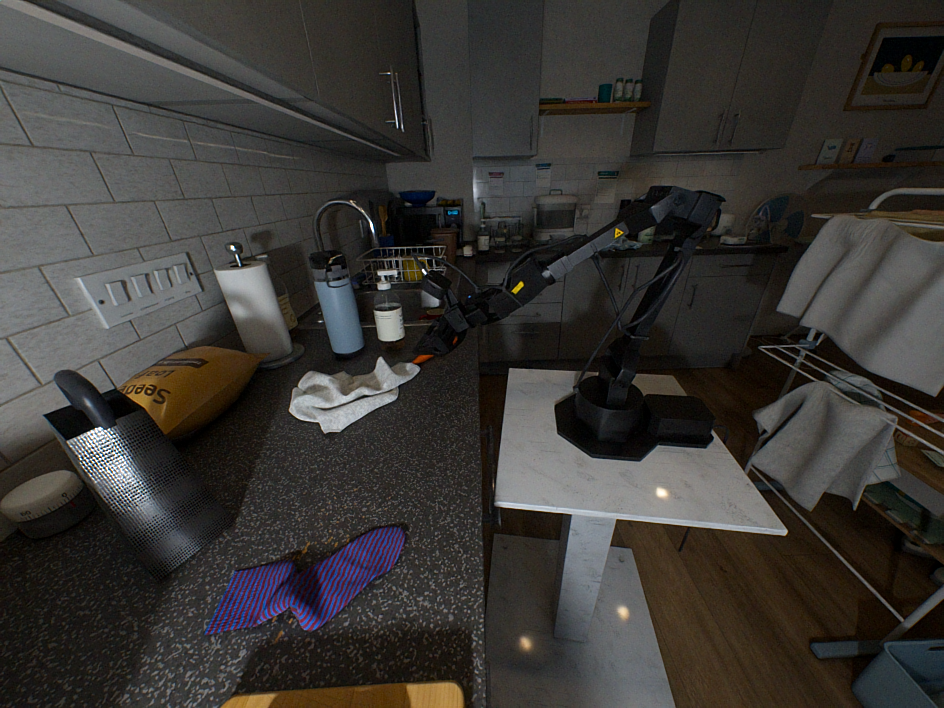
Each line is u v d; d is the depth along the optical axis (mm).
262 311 744
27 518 391
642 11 1940
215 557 381
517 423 692
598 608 1085
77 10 298
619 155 2277
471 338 908
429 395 666
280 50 498
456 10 1920
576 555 817
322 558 377
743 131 1946
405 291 1345
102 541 403
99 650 306
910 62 2069
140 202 594
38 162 456
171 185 656
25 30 333
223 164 794
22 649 308
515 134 1927
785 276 2700
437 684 263
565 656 977
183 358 585
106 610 336
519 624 1051
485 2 1666
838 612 1068
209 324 737
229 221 808
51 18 288
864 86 2120
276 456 524
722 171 2328
